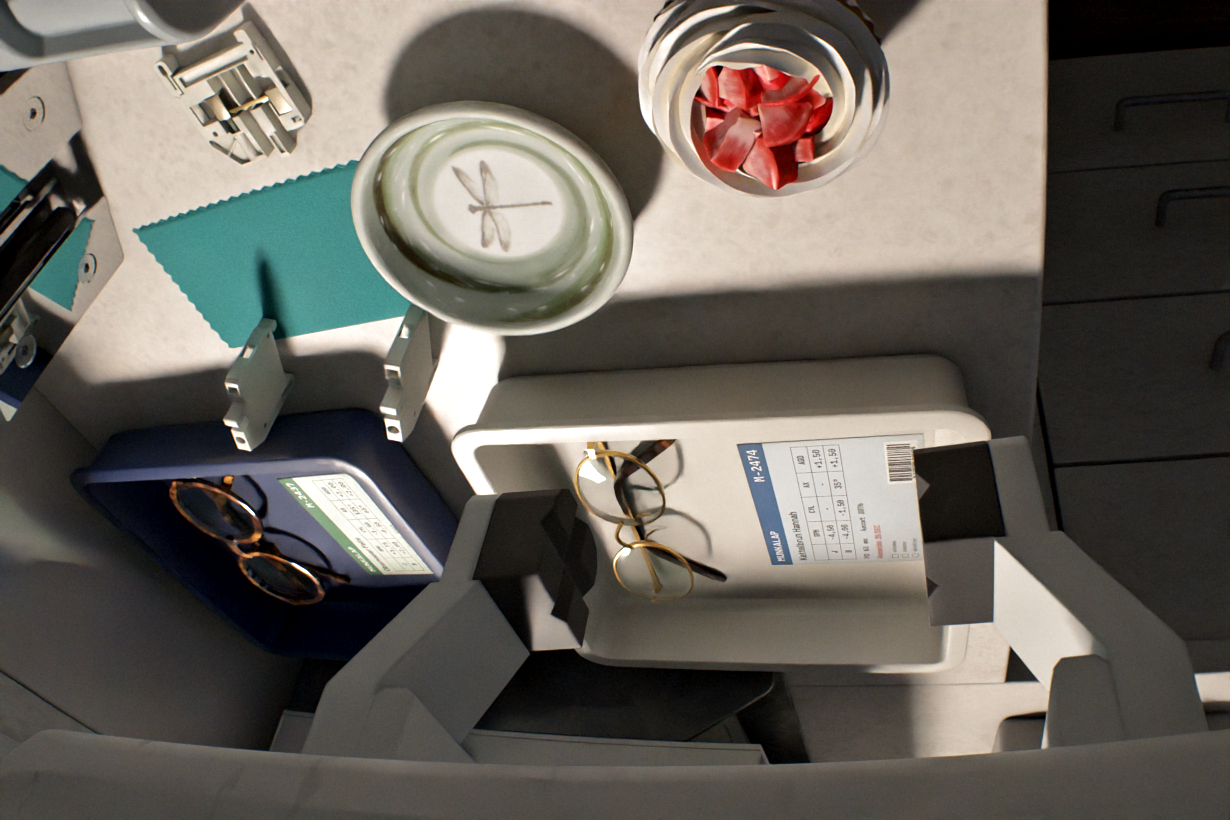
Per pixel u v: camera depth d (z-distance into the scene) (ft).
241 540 1.688
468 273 1.066
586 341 1.183
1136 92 3.002
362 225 0.974
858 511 1.345
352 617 1.917
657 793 0.254
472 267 1.062
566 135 0.859
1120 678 0.254
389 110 0.950
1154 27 3.345
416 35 0.873
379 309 1.193
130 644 1.696
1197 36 3.321
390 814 0.271
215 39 0.905
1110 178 2.734
